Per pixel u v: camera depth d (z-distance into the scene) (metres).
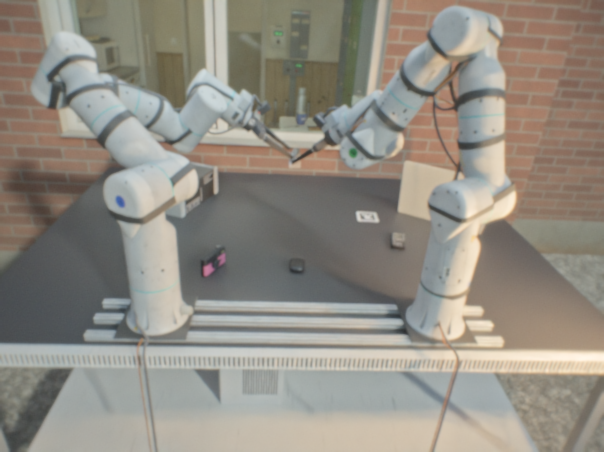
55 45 1.047
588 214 3.395
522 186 2.496
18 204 2.424
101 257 1.494
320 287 1.414
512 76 2.216
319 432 1.678
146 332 1.131
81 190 2.402
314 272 1.490
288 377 1.914
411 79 1.065
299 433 1.669
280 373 1.704
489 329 1.268
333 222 1.839
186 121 1.342
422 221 1.900
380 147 1.199
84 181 2.379
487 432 1.724
